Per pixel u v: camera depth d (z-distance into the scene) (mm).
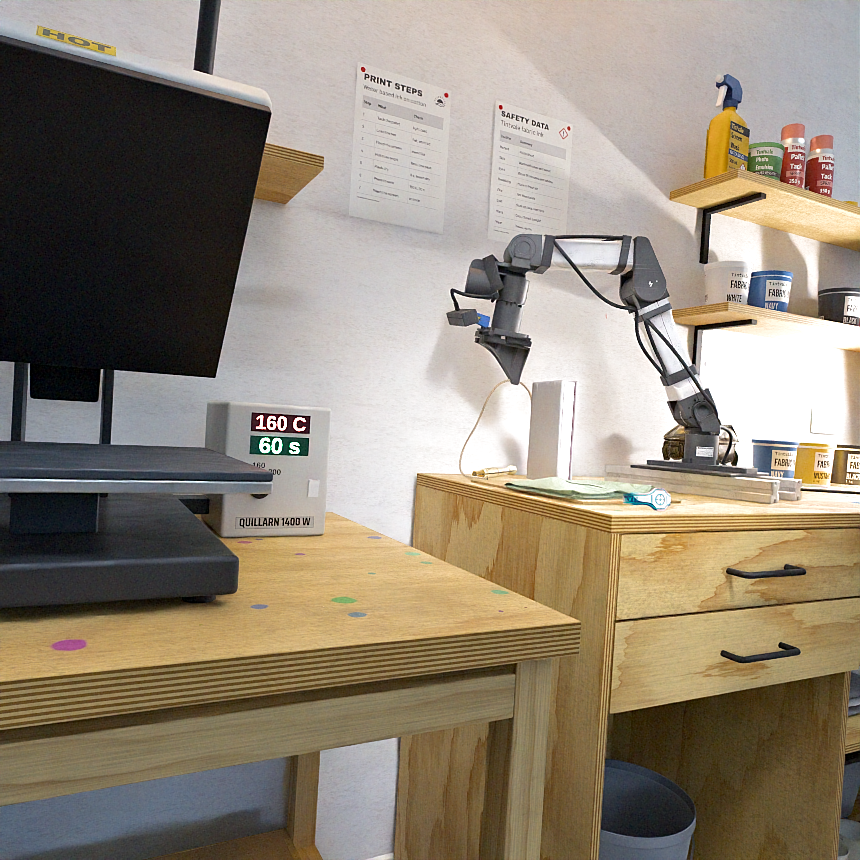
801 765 1252
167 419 1215
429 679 644
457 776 1227
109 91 687
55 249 782
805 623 1103
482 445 1514
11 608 614
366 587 766
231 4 1230
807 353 2002
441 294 1450
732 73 1808
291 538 1034
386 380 1402
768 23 1860
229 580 653
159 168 753
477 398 1502
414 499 1444
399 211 1396
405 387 1422
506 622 663
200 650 537
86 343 879
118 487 614
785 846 1273
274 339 1294
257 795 1322
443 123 1431
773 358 1936
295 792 1272
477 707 653
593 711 923
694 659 991
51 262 791
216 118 734
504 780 682
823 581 1119
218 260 852
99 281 825
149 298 860
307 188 1309
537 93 1535
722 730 1403
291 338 1309
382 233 1382
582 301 1620
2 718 460
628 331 1689
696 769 1455
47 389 998
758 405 1917
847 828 1529
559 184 1572
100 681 486
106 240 792
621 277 1393
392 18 1370
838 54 1998
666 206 1726
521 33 1508
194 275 856
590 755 924
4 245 763
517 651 649
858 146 2062
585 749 934
